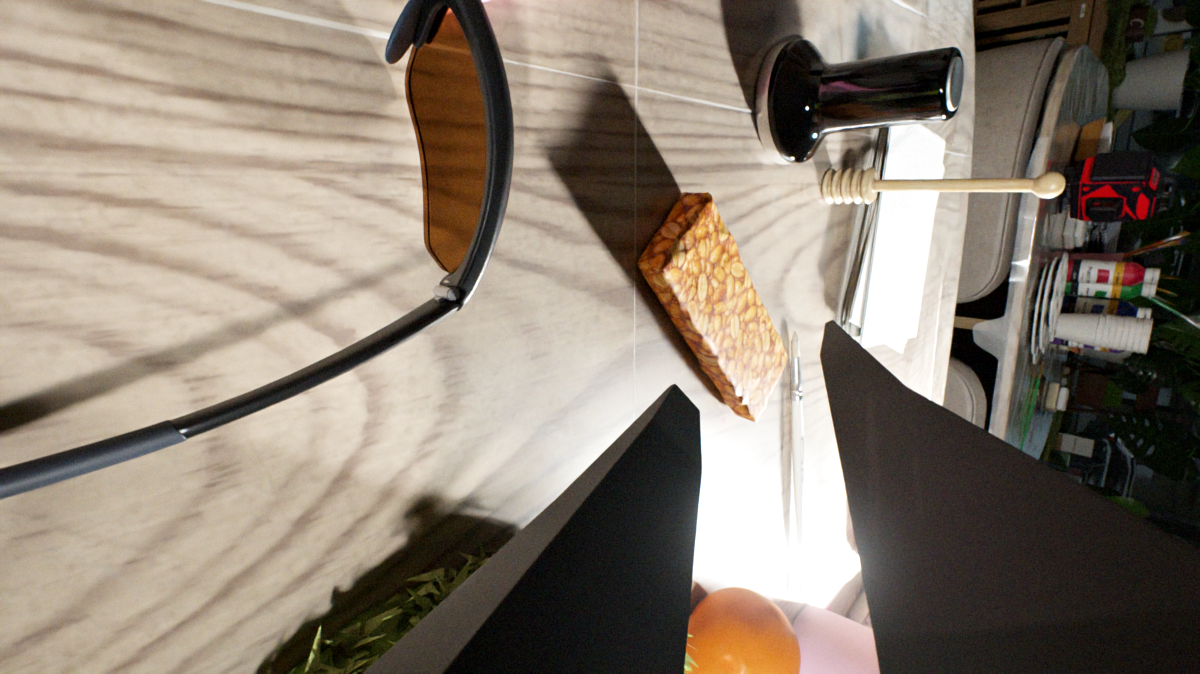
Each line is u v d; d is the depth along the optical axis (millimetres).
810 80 254
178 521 121
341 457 145
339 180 134
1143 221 2609
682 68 220
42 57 97
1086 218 1074
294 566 140
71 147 101
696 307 226
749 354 262
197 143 114
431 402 162
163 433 95
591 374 208
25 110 96
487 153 120
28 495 104
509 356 179
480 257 123
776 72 253
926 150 405
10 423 100
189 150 113
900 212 383
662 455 111
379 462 153
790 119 258
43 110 98
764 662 254
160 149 110
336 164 133
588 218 195
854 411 70
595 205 197
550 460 199
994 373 1817
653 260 209
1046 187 256
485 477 180
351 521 149
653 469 107
